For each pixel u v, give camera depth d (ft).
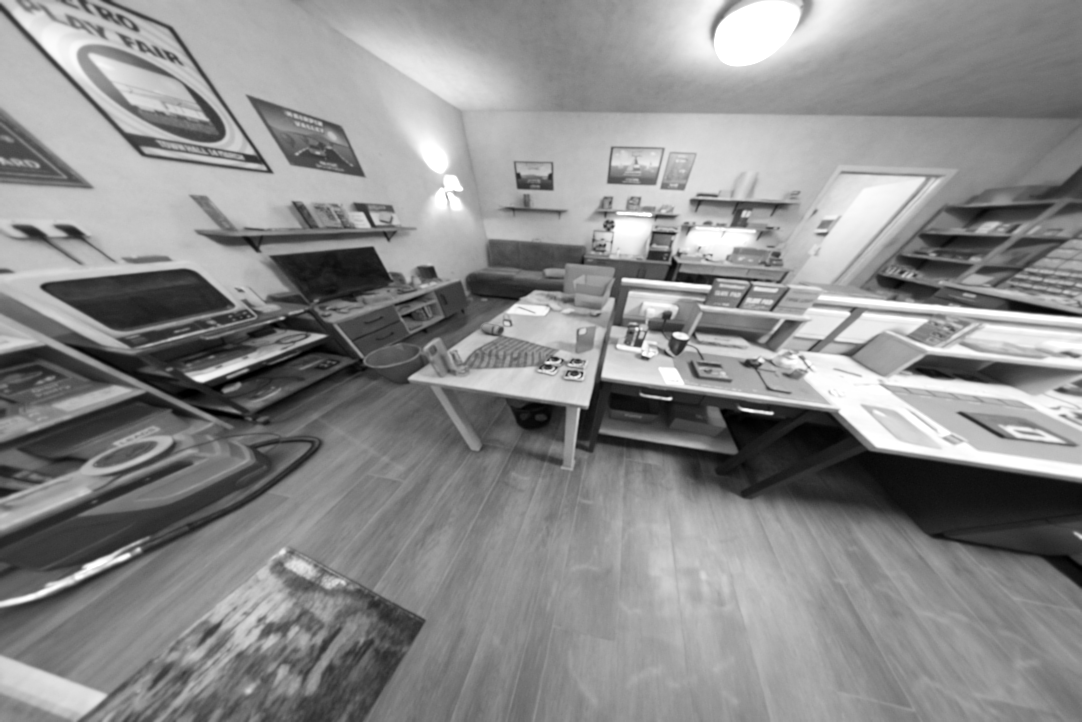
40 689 1.811
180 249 3.708
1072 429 2.204
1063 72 4.804
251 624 2.142
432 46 5.214
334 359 5.175
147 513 2.552
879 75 5.237
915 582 2.676
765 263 9.078
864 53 4.635
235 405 3.613
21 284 2.179
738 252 8.782
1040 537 2.548
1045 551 2.774
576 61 5.410
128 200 3.254
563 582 2.512
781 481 2.828
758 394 2.287
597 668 2.043
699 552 2.810
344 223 5.377
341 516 2.929
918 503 3.245
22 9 2.524
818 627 2.328
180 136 3.515
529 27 4.517
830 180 8.092
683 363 2.721
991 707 1.981
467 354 2.828
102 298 2.555
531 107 7.856
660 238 9.472
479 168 9.561
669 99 6.802
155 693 1.821
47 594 2.162
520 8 4.114
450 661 2.033
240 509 2.935
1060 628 2.416
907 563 2.828
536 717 1.828
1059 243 6.458
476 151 9.183
